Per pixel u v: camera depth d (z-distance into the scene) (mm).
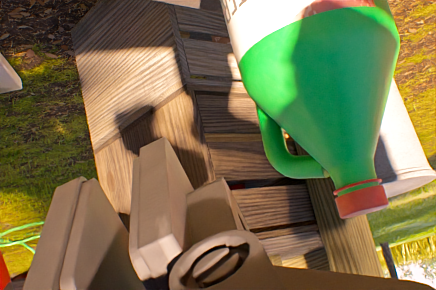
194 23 1412
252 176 1358
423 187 7793
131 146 1491
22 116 2251
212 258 73
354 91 483
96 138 1619
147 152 107
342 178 501
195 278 72
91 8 1629
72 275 81
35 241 4813
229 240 76
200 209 97
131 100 1489
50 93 2111
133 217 89
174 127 1359
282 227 1763
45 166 2932
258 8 497
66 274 82
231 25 533
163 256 78
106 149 1581
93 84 1627
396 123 1905
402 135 1896
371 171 501
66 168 3053
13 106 2141
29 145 2581
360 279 66
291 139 1539
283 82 492
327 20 472
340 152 497
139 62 1460
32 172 2976
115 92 1544
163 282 79
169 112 1372
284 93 496
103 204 111
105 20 1576
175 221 83
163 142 108
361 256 1361
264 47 493
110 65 1560
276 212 1367
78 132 2574
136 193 96
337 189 503
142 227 82
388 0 2051
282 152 554
